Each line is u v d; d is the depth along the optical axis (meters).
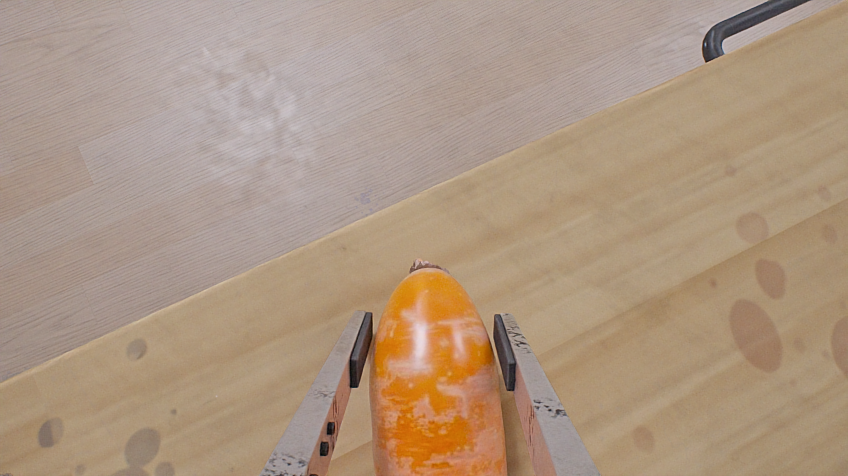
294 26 0.958
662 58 1.001
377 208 0.925
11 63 0.913
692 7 1.020
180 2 0.949
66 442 0.158
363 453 0.164
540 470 0.098
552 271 0.175
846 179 0.187
